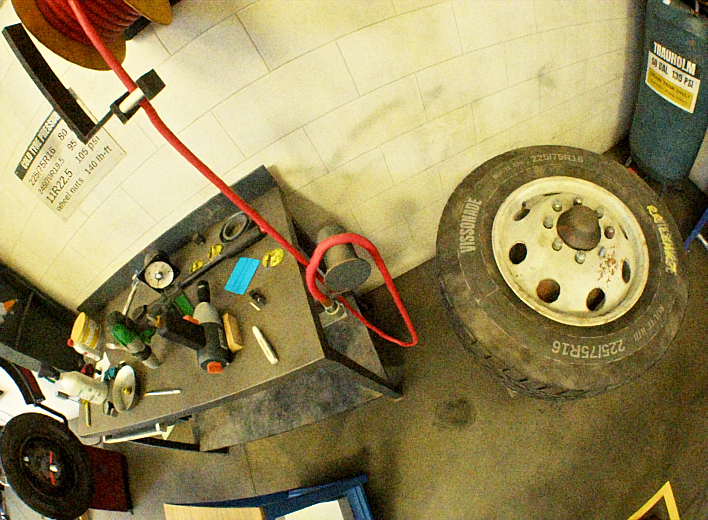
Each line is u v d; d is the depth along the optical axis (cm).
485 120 102.8
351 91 80.7
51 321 85.4
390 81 81.7
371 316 151.1
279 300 63.1
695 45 33.3
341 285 47.3
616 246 47.4
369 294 159.4
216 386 55.3
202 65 60.7
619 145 144.2
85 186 66.8
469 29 73.4
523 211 66.2
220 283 74.0
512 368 47.3
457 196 75.9
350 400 107.1
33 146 48.3
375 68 77.3
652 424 59.0
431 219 134.8
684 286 34.7
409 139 99.6
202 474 122.2
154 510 108.6
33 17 12.7
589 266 48.6
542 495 68.4
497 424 96.9
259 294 64.5
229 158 83.1
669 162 85.7
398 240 137.6
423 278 152.7
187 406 54.4
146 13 26.8
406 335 137.9
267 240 76.5
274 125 80.9
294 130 84.2
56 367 72.1
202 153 78.5
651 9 46.2
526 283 58.8
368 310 153.3
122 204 77.7
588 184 62.4
